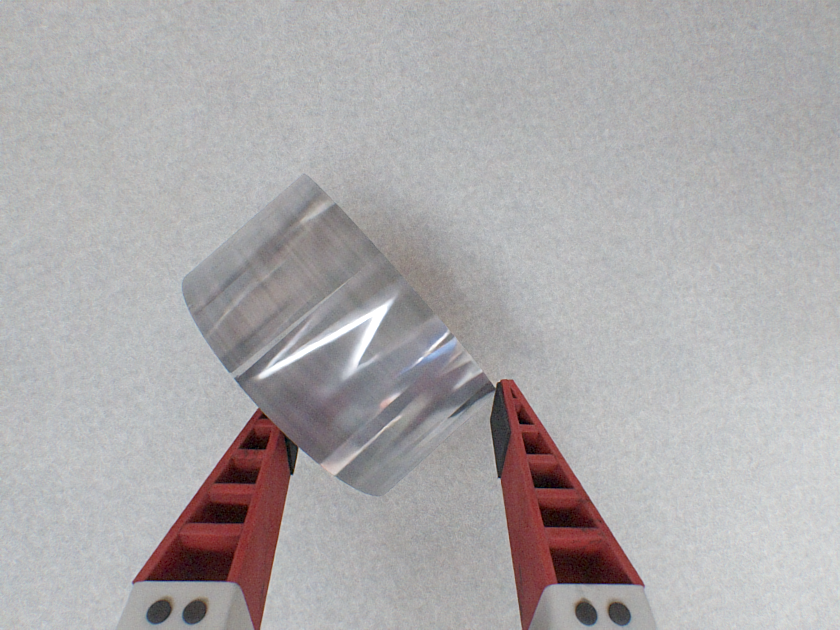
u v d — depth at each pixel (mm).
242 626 112
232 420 318
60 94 313
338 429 142
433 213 332
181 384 316
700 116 349
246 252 151
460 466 330
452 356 147
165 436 315
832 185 357
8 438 307
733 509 346
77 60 314
